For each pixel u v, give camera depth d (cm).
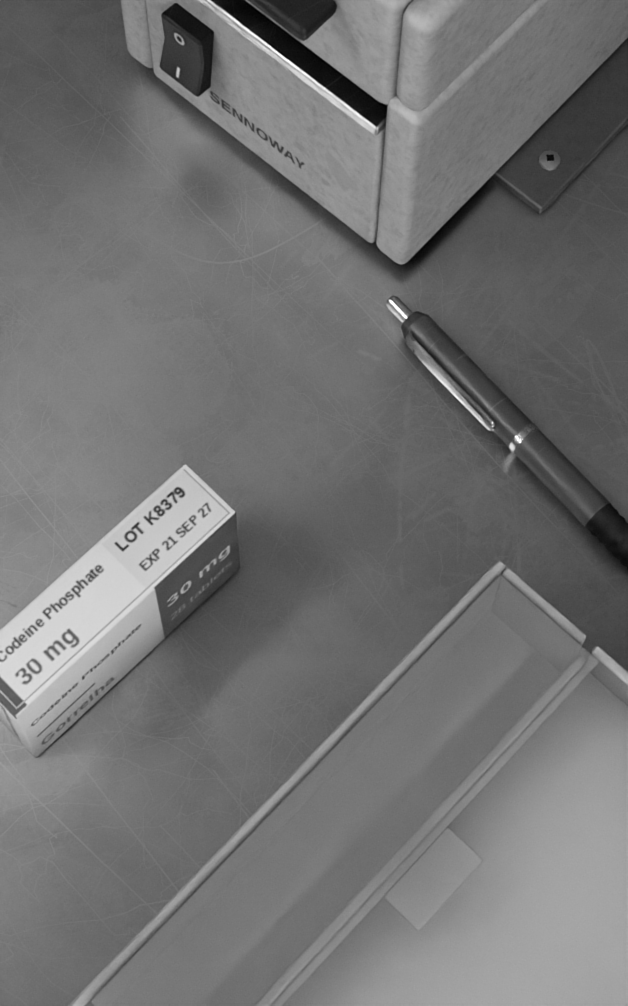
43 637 47.9
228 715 51.5
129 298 56.3
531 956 47.2
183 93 58.2
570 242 57.3
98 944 49.2
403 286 56.6
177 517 49.2
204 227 57.3
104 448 54.5
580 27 54.8
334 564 53.2
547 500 54.1
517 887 47.9
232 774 50.9
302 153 55.3
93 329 55.9
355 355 55.7
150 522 49.1
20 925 49.3
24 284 56.5
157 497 49.4
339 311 56.3
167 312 56.2
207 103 57.4
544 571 53.3
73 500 53.9
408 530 53.7
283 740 51.3
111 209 57.5
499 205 57.8
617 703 49.8
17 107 58.8
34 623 48.0
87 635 47.9
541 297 56.6
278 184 57.9
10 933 49.2
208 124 58.7
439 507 54.0
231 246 57.1
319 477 54.2
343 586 53.0
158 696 51.7
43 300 56.3
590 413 55.1
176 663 52.1
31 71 59.3
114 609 48.2
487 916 47.6
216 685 51.9
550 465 53.4
